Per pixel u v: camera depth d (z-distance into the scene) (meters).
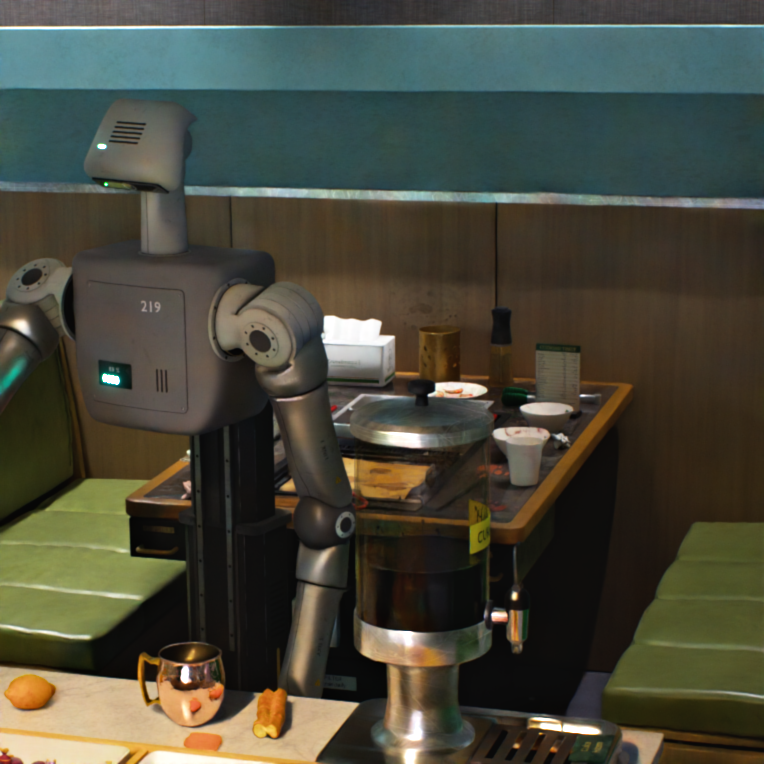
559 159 5.163
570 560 5.381
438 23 5.176
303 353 3.216
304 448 3.291
